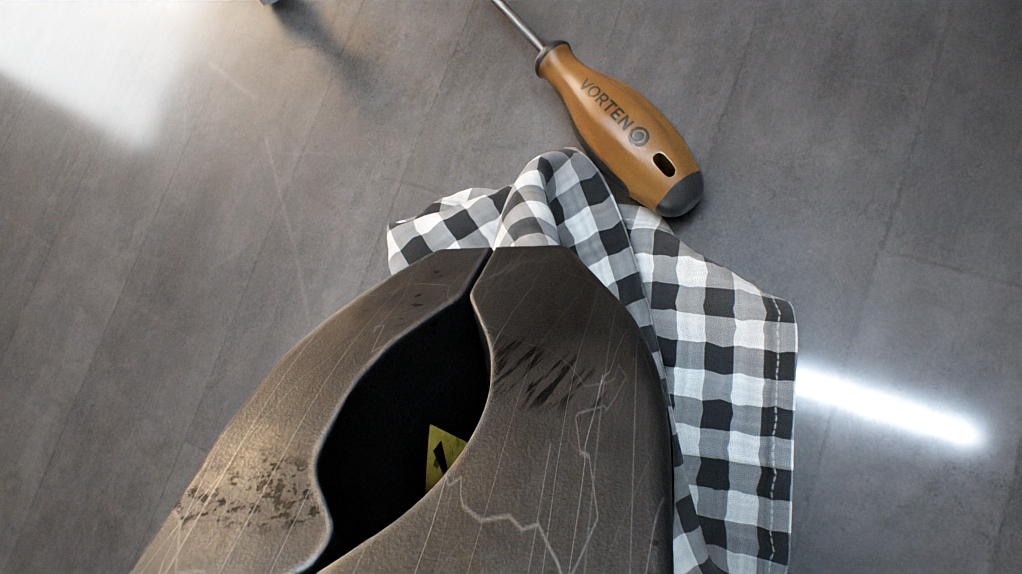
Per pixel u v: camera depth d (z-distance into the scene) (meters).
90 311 0.350
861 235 0.257
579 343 0.098
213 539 0.077
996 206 0.246
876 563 0.232
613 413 0.084
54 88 0.395
